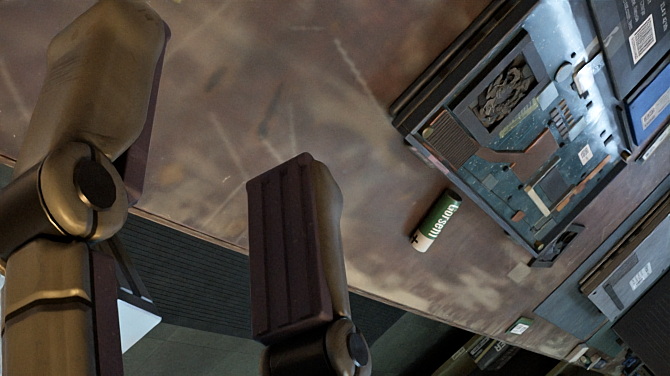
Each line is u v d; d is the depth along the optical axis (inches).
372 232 18.00
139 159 3.35
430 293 23.41
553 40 15.51
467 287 25.19
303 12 11.39
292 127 13.28
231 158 12.88
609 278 34.55
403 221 18.58
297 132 13.47
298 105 12.94
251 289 4.78
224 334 78.37
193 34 10.39
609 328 52.24
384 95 14.26
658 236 35.20
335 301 4.52
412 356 123.41
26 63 8.99
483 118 15.90
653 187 31.70
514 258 26.10
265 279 4.71
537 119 17.79
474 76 14.62
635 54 18.19
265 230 4.98
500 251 24.63
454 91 14.02
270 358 4.51
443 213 18.52
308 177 5.01
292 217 4.85
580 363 56.21
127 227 56.73
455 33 14.18
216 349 79.99
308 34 11.81
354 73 13.23
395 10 12.64
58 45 3.80
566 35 15.71
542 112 17.68
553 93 17.20
